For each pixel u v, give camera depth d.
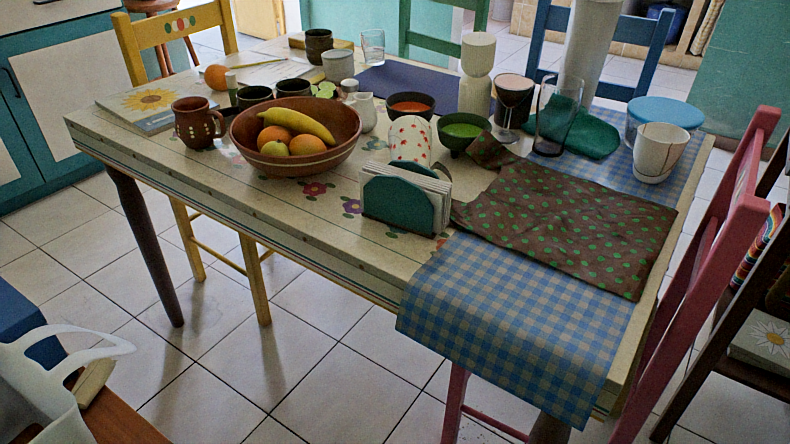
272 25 3.802
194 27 1.455
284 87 1.168
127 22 1.278
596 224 0.864
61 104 2.118
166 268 1.526
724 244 0.672
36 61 1.984
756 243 1.279
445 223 0.845
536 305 0.724
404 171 0.844
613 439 0.987
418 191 0.797
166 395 1.466
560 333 0.680
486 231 0.840
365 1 3.423
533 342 0.673
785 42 2.270
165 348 1.599
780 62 2.316
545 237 0.821
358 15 3.514
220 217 1.001
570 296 0.739
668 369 0.827
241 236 1.435
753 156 0.788
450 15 3.123
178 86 1.300
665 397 1.473
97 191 2.288
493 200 0.893
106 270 1.879
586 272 0.776
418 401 1.456
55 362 0.937
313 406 1.442
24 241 2.008
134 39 1.309
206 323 1.681
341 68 1.311
